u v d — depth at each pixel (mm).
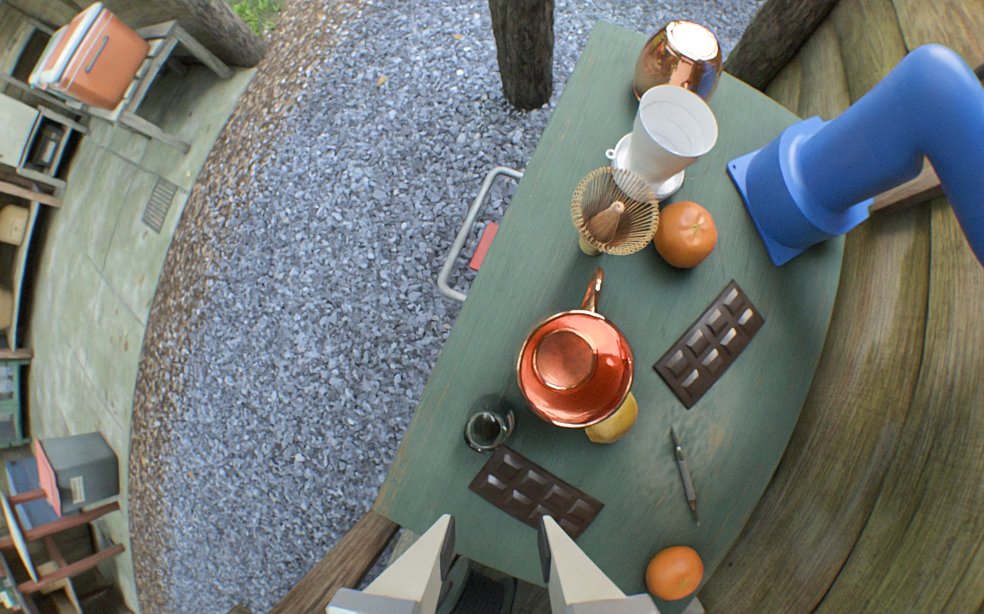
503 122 1026
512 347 351
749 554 323
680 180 318
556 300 349
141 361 1167
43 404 1397
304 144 1116
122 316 1208
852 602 135
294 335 1061
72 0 562
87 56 541
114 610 1060
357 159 1074
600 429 291
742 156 324
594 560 322
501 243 360
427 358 995
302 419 1050
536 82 869
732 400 316
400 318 1017
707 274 330
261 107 1155
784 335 311
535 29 667
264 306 1089
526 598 700
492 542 338
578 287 347
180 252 1161
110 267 1254
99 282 1269
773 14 523
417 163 1042
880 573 126
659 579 270
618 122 352
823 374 349
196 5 751
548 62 819
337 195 1073
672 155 244
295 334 1057
